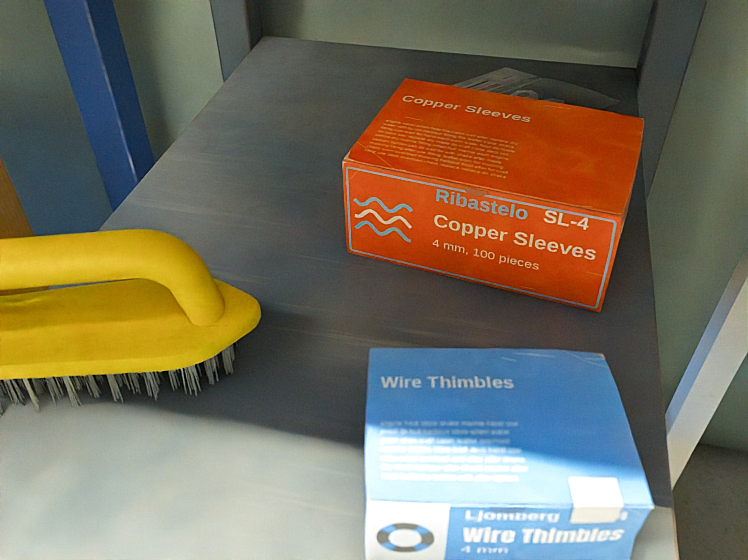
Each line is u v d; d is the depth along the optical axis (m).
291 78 0.636
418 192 0.403
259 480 0.330
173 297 0.370
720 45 0.652
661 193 0.761
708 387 0.697
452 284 0.430
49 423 0.356
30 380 0.376
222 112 0.590
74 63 0.692
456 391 0.305
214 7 0.663
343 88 0.621
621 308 0.413
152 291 0.374
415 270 0.440
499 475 0.274
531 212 0.383
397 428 0.291
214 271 0.440
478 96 0.462
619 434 0.288
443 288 0.427
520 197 0.381
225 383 0.373
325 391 0.369
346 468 0.334
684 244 0.796
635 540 0.307
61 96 0.855
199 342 0.347
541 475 0.274
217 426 0.353
